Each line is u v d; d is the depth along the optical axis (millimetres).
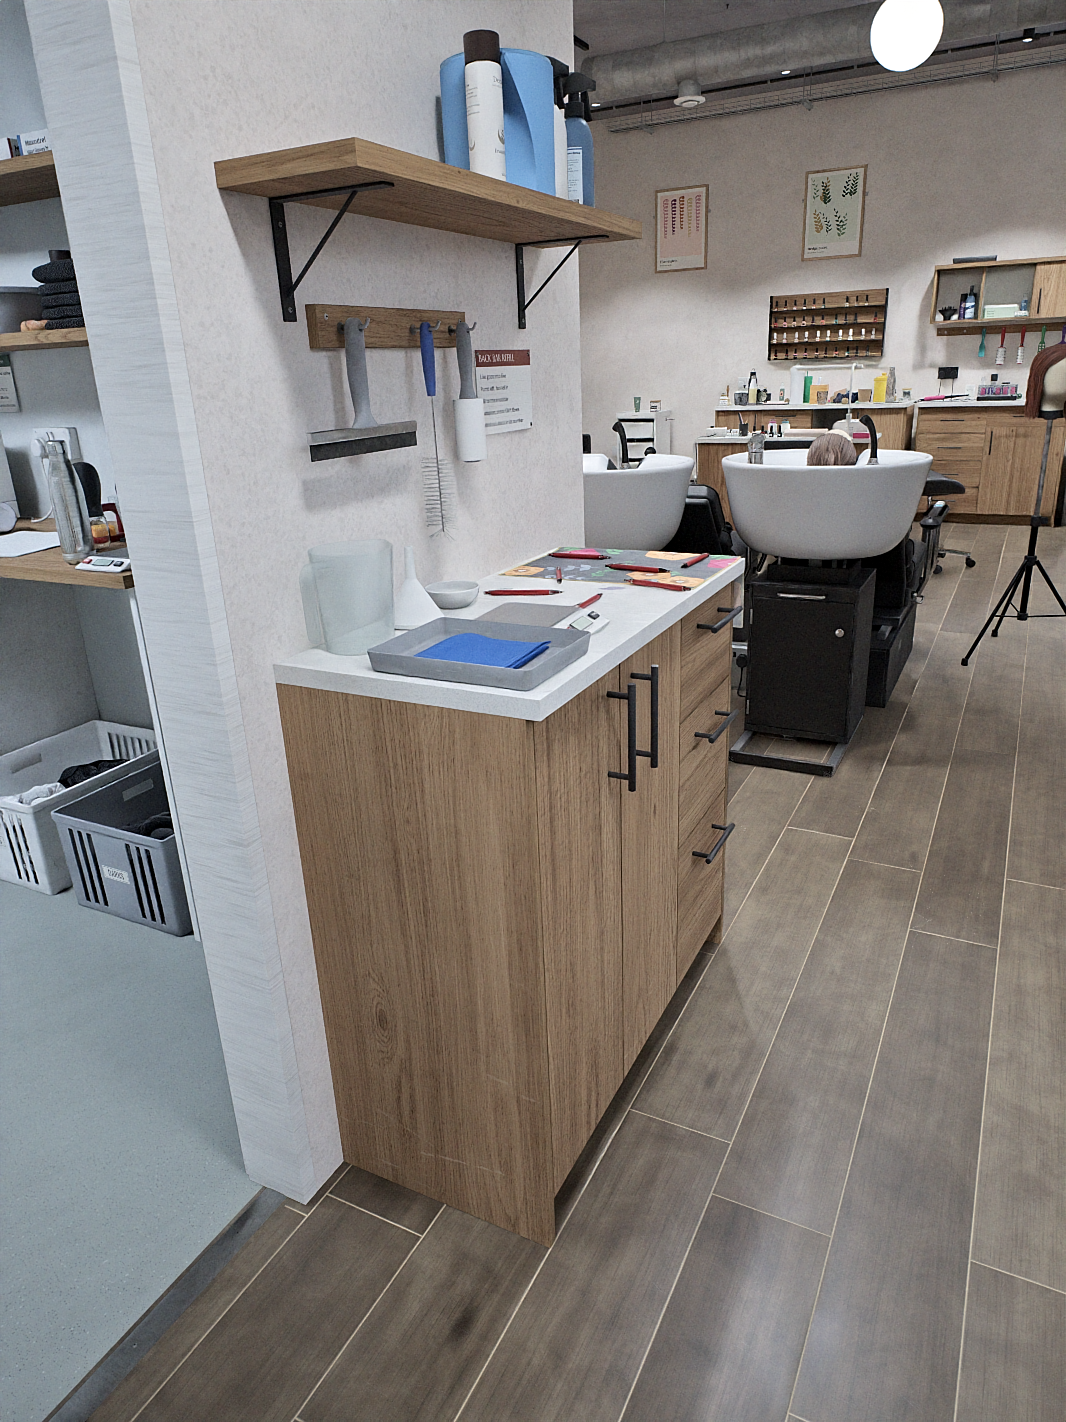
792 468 2900
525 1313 1347
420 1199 1539
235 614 1238
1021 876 2405
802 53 4814
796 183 7400
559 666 1219
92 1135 1696
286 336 1257
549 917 1284
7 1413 1243
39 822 2425
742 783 2992
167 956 2214
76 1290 1408
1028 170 6709
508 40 1644
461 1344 1308
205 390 1148
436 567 1648
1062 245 6759
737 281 7830
